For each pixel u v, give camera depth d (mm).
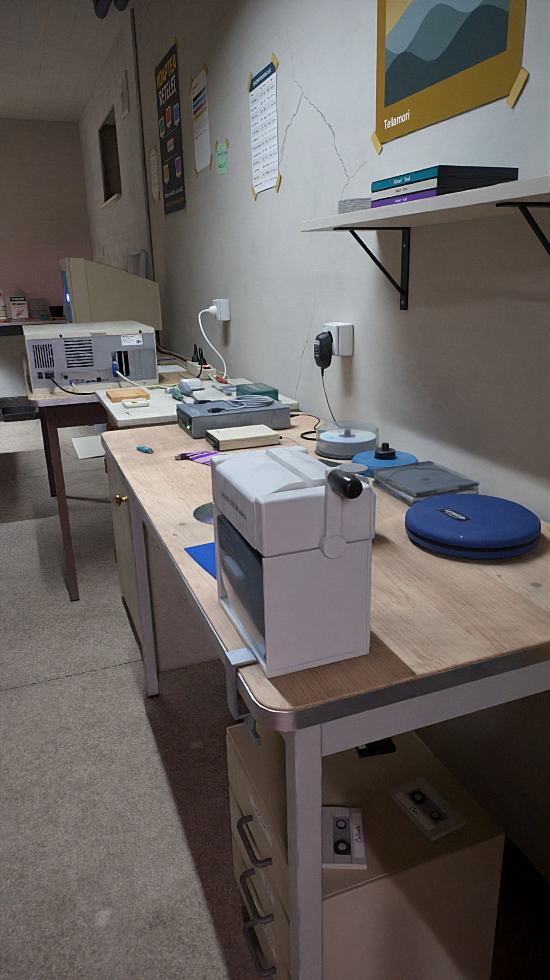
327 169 1536
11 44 3585
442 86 1110
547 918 1148
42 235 5581
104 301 3009
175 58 2584
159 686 1882
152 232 3417
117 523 2120
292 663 640
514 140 977
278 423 1619
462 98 1068
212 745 1643
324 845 923
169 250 3118
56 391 2228
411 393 1330
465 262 1119
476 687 741
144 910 1221
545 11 893
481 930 991
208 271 2559
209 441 1501
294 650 636
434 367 1244
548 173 926
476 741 1279
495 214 993
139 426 1722
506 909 1206
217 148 2252
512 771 1185
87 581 2538
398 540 950
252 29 1839
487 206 854
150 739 1669
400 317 1330
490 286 1069
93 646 2093
